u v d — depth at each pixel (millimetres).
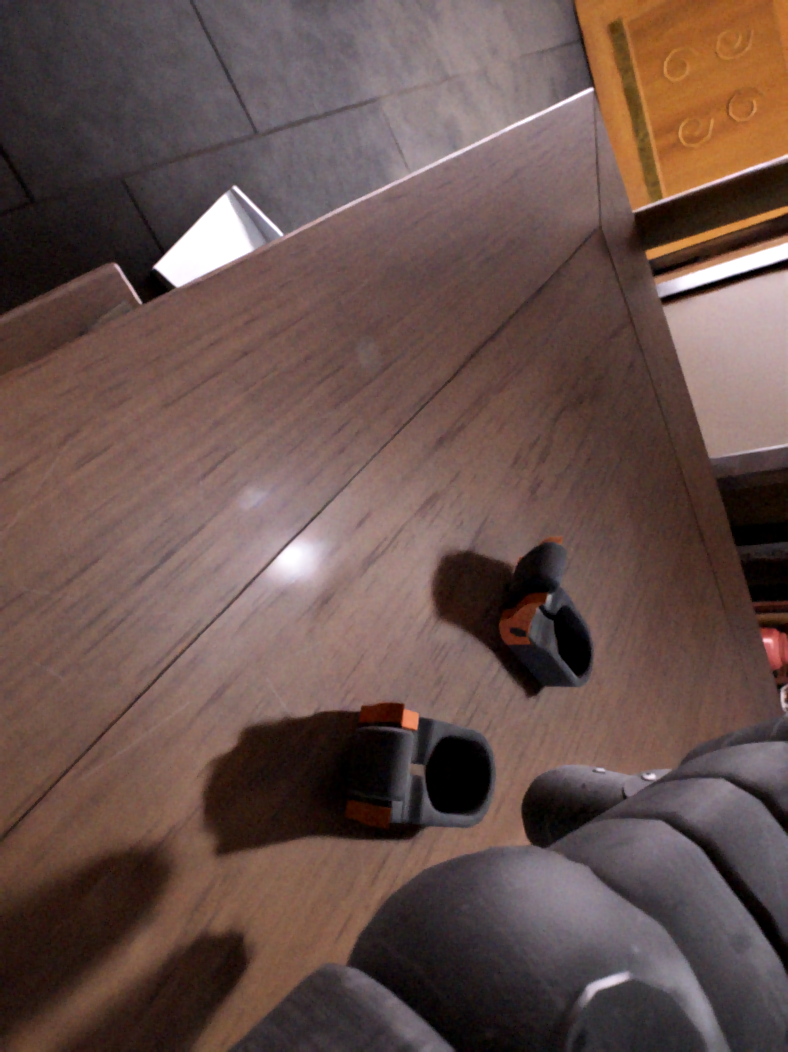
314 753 162
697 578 404
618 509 322
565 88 2420
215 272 155
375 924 52
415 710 192
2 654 112
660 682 339
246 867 144
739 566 482
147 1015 123
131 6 1050
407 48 1648
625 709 303
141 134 1041
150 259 1031
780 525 955
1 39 887
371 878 171
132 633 130
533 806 123
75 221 944
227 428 152
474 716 213
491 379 245
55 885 114
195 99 1129
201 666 141
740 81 2370
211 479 148
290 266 173
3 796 109
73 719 119
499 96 2003
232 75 1199
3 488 115
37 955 110
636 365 364
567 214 315
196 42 1143
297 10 1352
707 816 55
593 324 325
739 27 2321
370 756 144
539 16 2316
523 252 275
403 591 194
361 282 194
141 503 134
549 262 294
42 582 118
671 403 402
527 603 209
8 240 870
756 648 494
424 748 172
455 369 227
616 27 2525
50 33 942
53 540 120
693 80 2448
